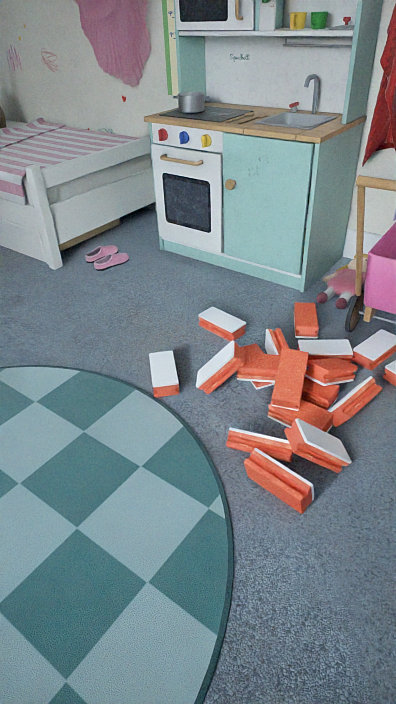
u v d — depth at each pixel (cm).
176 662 77.3
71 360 145.2
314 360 126.8
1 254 209.7
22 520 99.7
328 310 163.6
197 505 101.3
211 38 182.8
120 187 210.7
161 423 121.4
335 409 116.1
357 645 79.0
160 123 172.4
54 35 231.6
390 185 105.4
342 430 118.2
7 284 186.7
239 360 123.5
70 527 98.0
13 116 281.1
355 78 147.9
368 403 125.7
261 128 152.9
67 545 94.7
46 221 184.0
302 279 171.2
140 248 210.1
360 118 160.6
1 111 247.9
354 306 143.8
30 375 139.0
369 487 104.2
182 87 183.7
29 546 94.8
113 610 84.3
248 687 74.7
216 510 100.1
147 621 82.6
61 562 91.9
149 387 133.8
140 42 197.8
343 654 78.0
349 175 171.8
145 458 112.2
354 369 130.1
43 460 112.7
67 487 106.2
